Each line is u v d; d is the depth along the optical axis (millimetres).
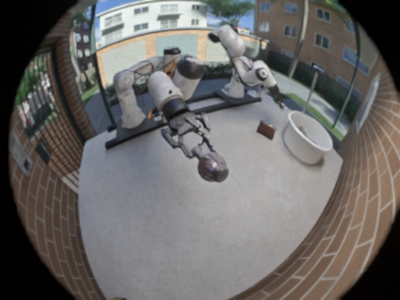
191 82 403
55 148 908
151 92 379
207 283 270
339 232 220
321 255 204
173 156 670
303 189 536
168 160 652
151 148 703
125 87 520
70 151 1168
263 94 1301
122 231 380
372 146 286
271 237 395
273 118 960
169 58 592
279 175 603
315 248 288
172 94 344
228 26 507
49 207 238
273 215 463
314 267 172
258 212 479
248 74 635
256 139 776
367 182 218
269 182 577
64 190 490
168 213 472
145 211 465
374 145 257
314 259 219
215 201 518
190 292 234
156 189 541
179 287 248
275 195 529
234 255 357
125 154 666
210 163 267
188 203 508
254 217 465
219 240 404
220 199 525
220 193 543
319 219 534
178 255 352
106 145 657
